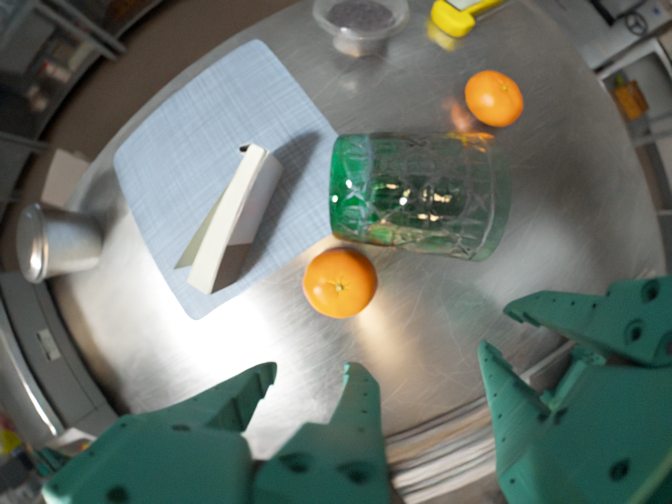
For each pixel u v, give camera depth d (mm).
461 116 195
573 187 198
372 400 71
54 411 129
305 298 206
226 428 61
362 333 208
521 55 189
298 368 210
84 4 631
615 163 194
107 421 187
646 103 740
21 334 131
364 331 208
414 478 198
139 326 210
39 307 173
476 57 190
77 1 559
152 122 195
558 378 183
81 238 173
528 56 188
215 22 1025
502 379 75
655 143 922
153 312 209
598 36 599
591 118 191
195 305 205
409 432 209
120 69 1039
